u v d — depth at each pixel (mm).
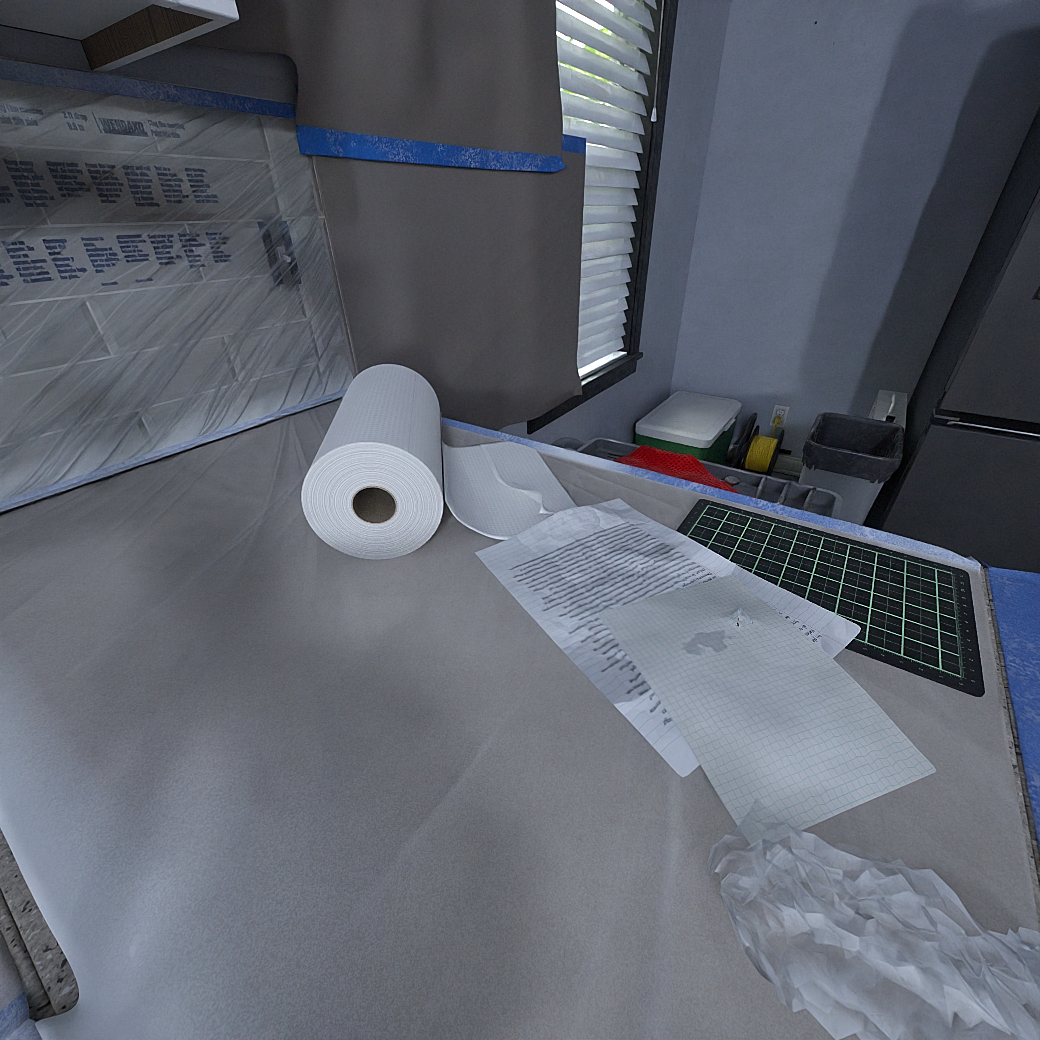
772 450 2290
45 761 331
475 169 1091
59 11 477
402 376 638
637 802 301
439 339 1157
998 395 1331
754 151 2082
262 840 286
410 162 941
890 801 299
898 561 494
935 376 1687
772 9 1858
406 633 426
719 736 327
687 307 2525
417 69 869
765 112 2005
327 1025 221
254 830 291
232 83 686
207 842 286
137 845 285
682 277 2395
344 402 583
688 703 347
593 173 1547
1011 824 287
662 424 2282
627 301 2026
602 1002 225
